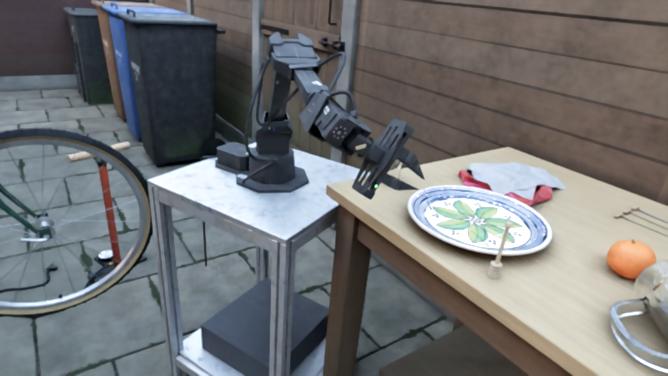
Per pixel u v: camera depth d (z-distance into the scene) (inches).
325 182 49.40
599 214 41.11
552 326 26.15
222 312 58.14
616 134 48.20
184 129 122.36
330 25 88.94
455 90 65.52
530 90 55.63
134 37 109.84
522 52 55.62
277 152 47.58
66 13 185.28
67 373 59.07
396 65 75.06
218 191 45.16
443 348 58.86
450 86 66.17
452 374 54.91
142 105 119.93
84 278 77.39
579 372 23.88
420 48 69.82
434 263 31.87
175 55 112.57
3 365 59.47
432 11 66.48
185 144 124.42
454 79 65.31
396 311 75.96
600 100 48.95
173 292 52.76
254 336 54.66
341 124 27.59
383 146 30.51
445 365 56.16
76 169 118.66
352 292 45.62
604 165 49.82
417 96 72.24
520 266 31.87
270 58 36.23
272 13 108.23
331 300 47.86
